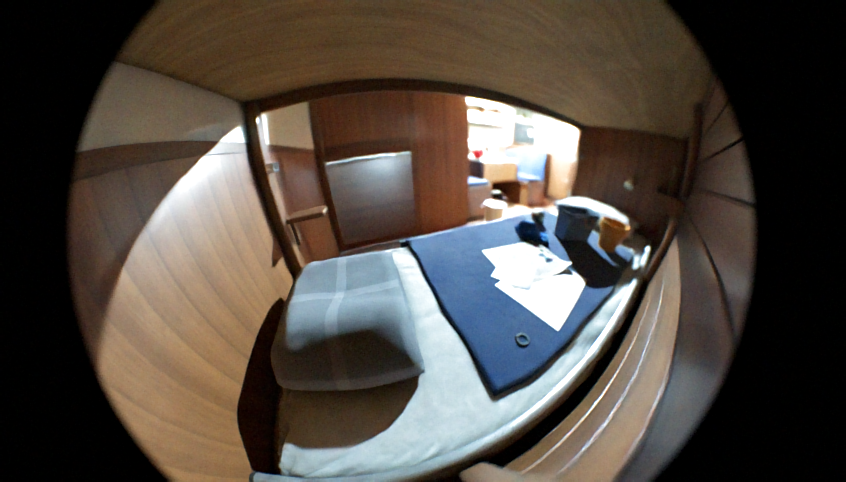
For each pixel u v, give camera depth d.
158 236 0.104
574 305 0.331
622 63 0.114
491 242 0.664
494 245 0.642
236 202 0.324
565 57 0.199
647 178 0.460
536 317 0.335
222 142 0.255
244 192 0.361
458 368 0.270
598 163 0.767
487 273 0.506
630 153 0.526
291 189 0.719
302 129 0.924
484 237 0.705
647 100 0.165
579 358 0.215
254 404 0.181
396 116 1.293
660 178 0.377
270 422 0.187
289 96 0.374
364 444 0.153
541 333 0.295
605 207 0.693
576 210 0.610
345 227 1.587
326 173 1.322
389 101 1.219
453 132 1.518
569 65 0.224
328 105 1.091
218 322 0.196
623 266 0.390
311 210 0.605
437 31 0.211
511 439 0.140
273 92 0.331
